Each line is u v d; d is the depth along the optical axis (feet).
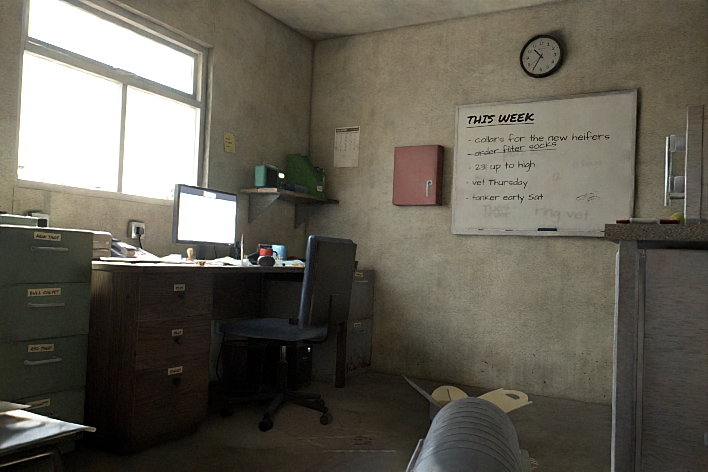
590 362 12.036
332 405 10.922
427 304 13.720
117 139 10.581
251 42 13.352
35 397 7.354
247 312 13.096
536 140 12.681
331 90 15.190
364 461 7.972
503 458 3.440
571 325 12.235
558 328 12.351
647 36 11.815
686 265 4.581
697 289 4.541
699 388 4.508
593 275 12.080
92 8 10.142
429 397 8.962
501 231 12.727
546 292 12.494
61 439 7.671
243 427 9.317
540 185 12.600
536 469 7.948
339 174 14.971
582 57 12.367
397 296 14.081
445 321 13.499
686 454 4.529
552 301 12.430
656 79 11.705
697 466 4.493
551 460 8.344
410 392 12.266
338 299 9.787
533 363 12.555
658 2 11.753
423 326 13.742
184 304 8.501
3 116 8.625
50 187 9.426
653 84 11.726
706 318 4.505
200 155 12.253
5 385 7.033
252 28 13.373
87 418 8.159
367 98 14.691
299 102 15.013
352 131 14.843
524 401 9.130
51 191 9.284
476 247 13.237
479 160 13.244
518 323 12.736
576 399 12.130
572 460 8.385
